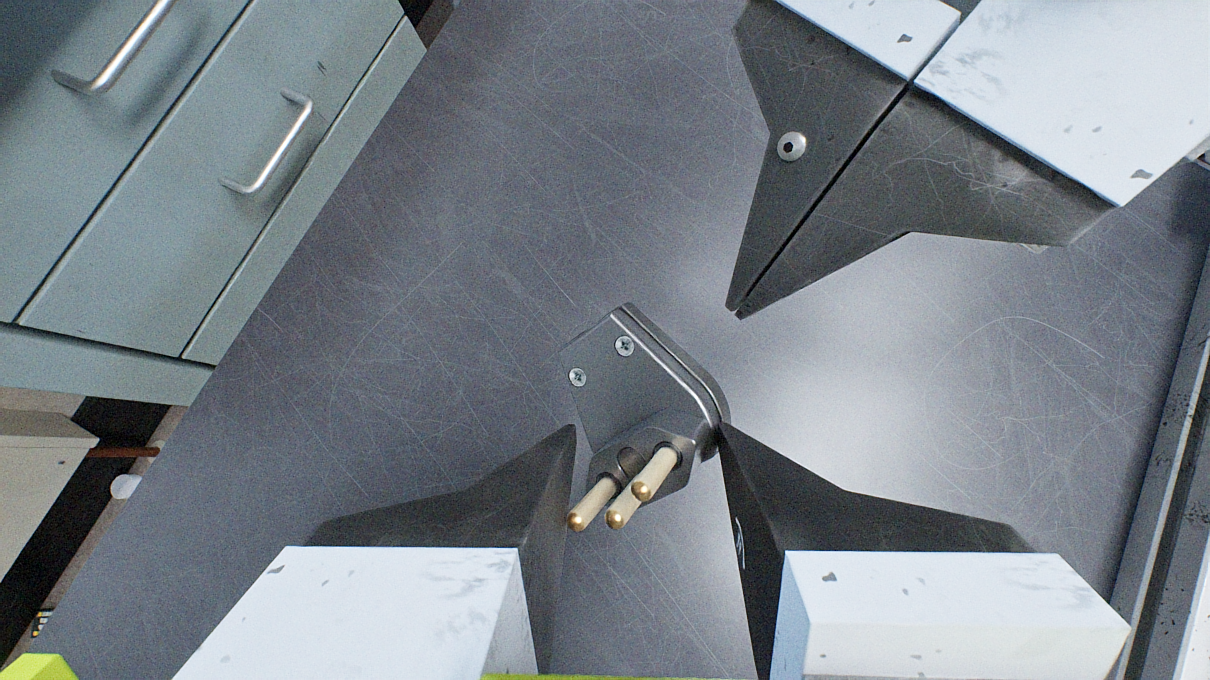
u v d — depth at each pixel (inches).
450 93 14.63
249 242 18.05
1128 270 11.39
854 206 3.90
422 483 11.85
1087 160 2.94
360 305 13.20
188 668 2.29
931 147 3.44
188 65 14.14
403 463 12.02
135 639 11.63
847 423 11.19
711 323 12.09
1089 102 2.89
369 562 2.83
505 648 2.58
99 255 14.03
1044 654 2.34
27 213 12.30
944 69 3.25
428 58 15.04
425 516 3.32
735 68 13.83
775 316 11.97
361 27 18.68
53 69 11.70
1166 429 10.28
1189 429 9.89
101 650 11.65
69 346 14.01
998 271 11.69
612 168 13.44
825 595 2.48
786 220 4.32
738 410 11.51
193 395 18.14
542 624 3.45
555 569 3.97
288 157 18.10
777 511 3.22
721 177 13.04
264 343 13.21
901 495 10.72
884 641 2.37
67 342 14.13
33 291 13.03
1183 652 8.28
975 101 3.18
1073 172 2.98
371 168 14.25
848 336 11.67
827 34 3.67
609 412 5.62
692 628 10.49
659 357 5.27
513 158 13.85
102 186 13.45
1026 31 2.99
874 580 2.54
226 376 13.09
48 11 11.26
